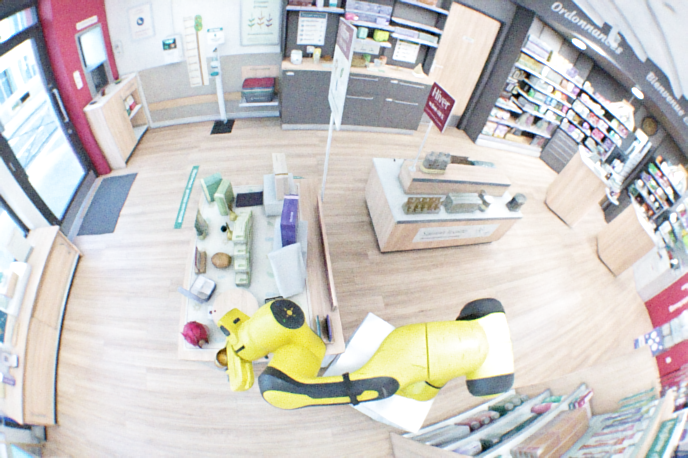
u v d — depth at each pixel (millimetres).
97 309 1402
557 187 2934
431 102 1469
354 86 2700
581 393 800
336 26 2366
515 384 1589
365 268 2088
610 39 1041
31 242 1079
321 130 3209
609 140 2892
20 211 943
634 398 492
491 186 2006
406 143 3336
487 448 856
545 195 3339
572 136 3373
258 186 1403
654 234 1839
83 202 1950
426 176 1821
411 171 1825
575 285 2321
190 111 2886
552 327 1945
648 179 2353
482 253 2377
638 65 1170
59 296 1215
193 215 2128
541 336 1878
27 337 713
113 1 1221
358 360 997
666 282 1859
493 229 2166
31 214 1092
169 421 1116
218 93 2684
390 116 3124
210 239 1152
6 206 794
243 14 2027
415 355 372
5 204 779
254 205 1306
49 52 809
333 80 964
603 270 2588
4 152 653
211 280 1001
